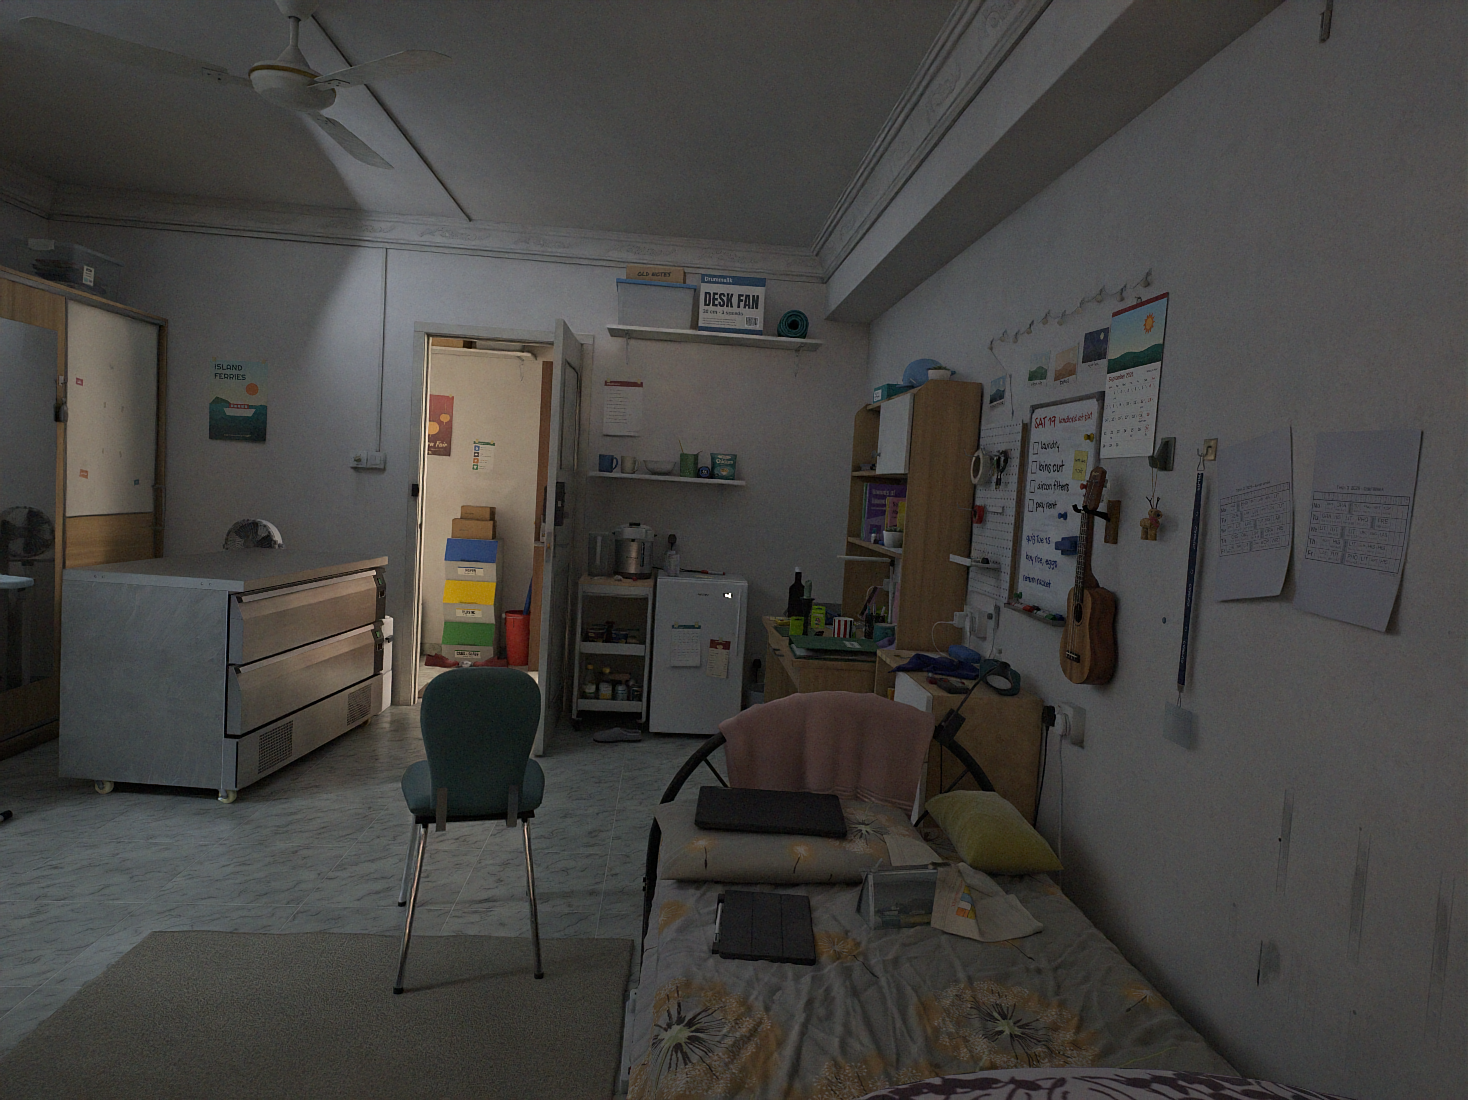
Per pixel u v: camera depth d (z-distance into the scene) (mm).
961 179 2720
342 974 2394
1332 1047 1431
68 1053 2032
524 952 2549
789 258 5012
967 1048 1436
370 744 4353
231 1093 1931
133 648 3474
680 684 4696
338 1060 2055
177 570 3622
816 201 4149
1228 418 1779
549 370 5993
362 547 5012
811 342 4813
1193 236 1939
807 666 3201
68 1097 1897
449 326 4953
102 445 4399
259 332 4896
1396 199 1398
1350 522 1448
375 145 3785
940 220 3135
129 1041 2082
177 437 4903
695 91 3062
